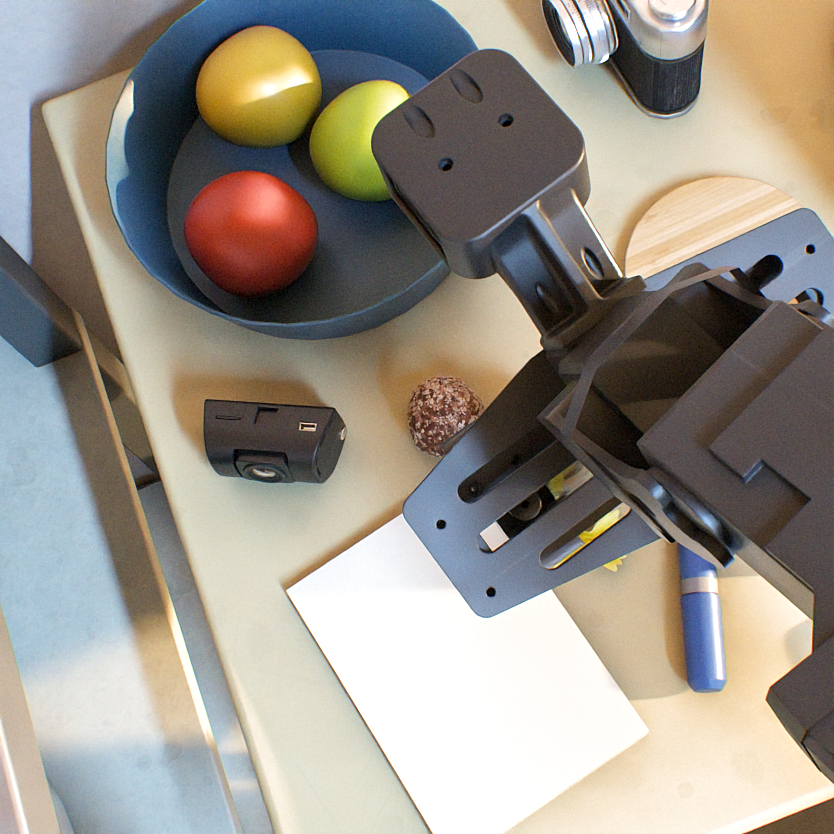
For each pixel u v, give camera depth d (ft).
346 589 2.197
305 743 2.155
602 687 2.094
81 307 3.452
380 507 2.260
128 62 2.691
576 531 1.391
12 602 3.083
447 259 1.257
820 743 0.854
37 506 3.148
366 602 2.186
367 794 2.120
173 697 2.972
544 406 1.337
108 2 2.525
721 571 2.161
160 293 2.433
